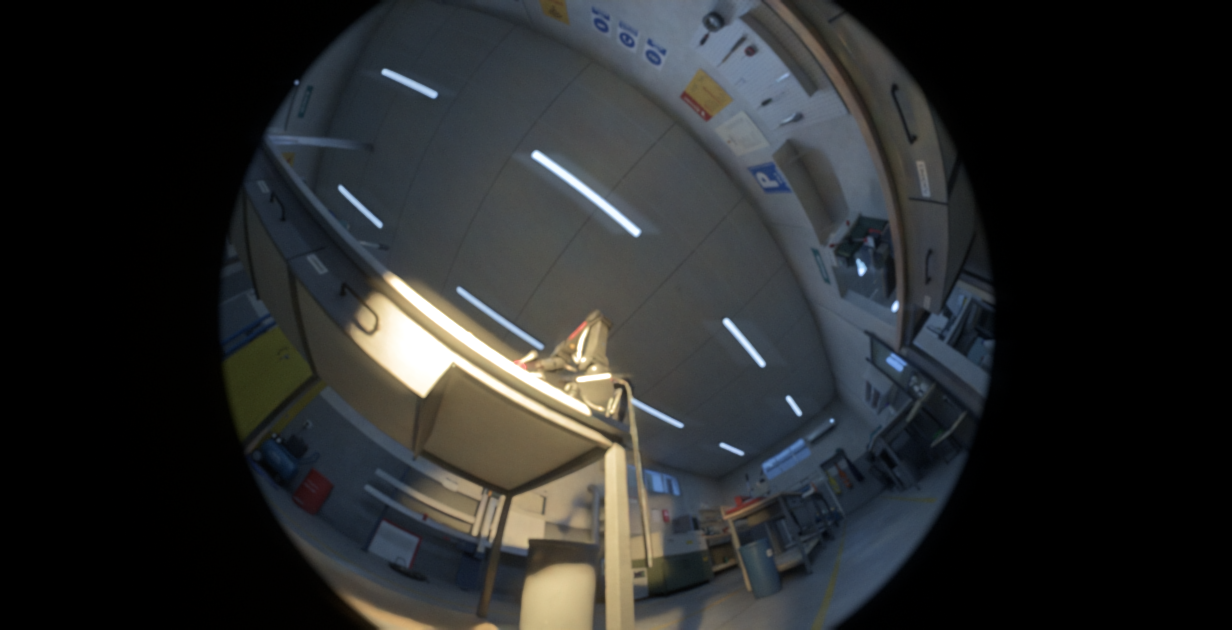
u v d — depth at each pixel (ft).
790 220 5.442
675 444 14.228
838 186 2.734
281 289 0.641
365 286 1.083
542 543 1.954
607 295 8.769
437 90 4.414
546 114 5.532
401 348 1.056
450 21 2.660
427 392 1.025
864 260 1.493
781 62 1.350
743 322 9.400
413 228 7.104
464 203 6.866
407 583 1.518
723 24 1.350
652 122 5.721
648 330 9.539
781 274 8.234
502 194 6.835
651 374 10.755
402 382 0.937
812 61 1.047
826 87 1.252
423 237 7.340
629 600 0.665
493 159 6.185
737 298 8.768
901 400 3.926
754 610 1.378
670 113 5.358
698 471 17.240
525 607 1.158
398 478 4.695
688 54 2.586
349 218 6.332
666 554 6.192
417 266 7.928
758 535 10.976
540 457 2.204
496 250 7.820
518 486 2.763
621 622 0.514
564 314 9.153
